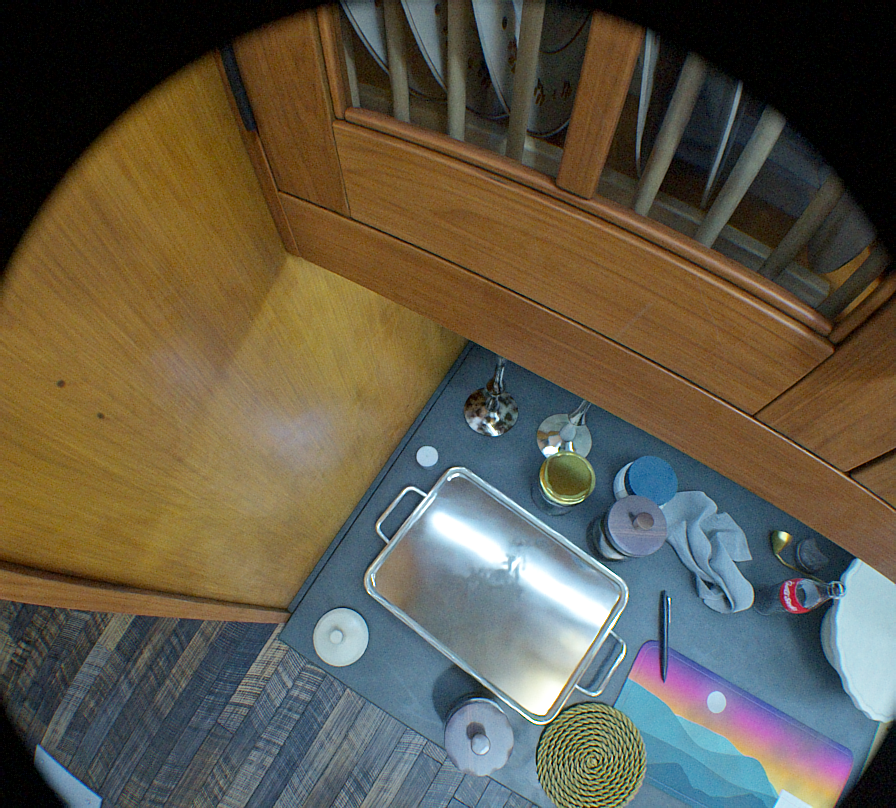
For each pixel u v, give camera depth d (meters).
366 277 0.278
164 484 0.309
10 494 0.198
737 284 0.153
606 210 0.159
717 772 0.605
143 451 0.276
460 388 0.801
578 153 0.143
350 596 0.685
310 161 0.210
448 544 0.706
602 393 0.251
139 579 0.331
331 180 0.215
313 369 0.414
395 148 0.179
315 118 0.183
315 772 1.392
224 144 0.211
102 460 0.248
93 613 1.532
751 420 0.203
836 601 0.579
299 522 0.562
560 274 0.195
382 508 0.729
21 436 0.191
